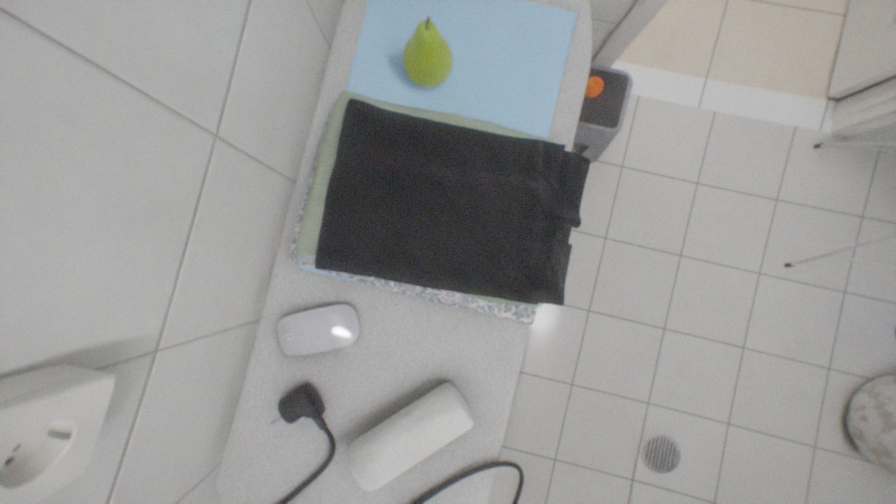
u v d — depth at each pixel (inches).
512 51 19.73
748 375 53.17
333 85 19.74
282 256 19.41
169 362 15.91
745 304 53.54
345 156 17.45
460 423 16.61
